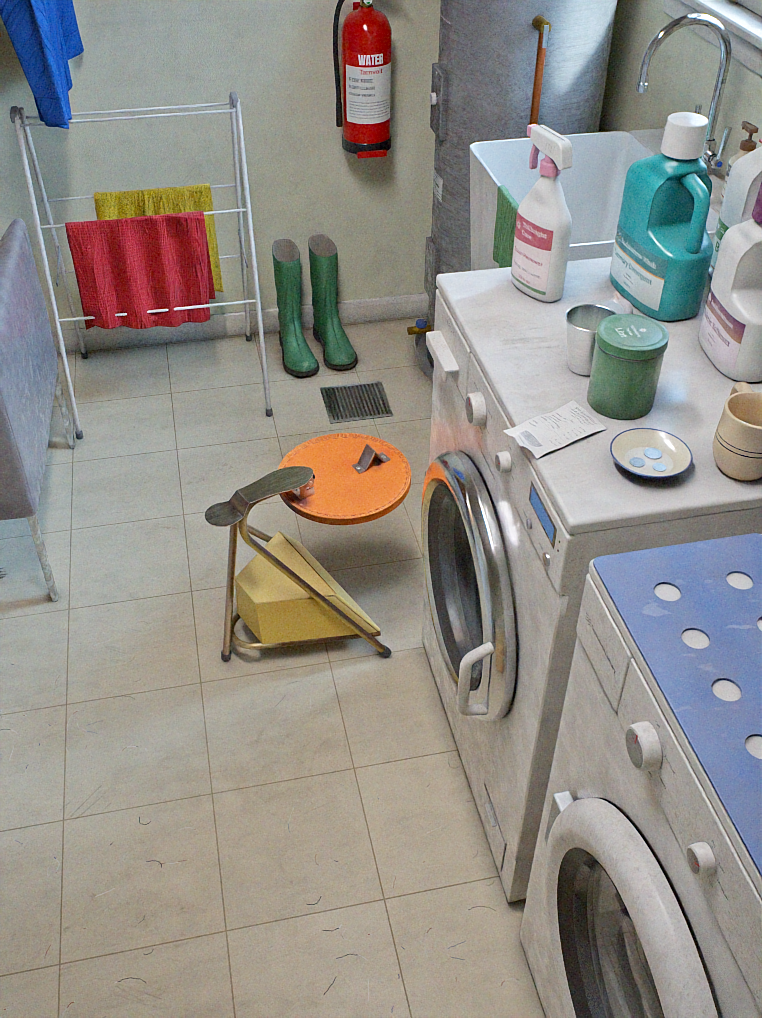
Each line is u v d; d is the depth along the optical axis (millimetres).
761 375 1516
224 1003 1796
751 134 2166
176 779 2149
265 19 2898
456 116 2769
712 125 2323
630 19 2808
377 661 2399
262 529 2754
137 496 2858
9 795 2118
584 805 1299
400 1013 1784
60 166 3042
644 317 1440
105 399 3223
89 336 3410
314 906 1934
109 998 1802
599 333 1408
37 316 2562
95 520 2780
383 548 2698
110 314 2898
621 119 2947
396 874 1985
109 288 2881
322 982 1825
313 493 2227
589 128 2784
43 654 2412
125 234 2814
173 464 2970
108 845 2031
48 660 2398
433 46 3046
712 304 1545
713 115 2308
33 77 2347
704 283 1637
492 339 1622
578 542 1310
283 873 1986
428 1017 1779
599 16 2577
